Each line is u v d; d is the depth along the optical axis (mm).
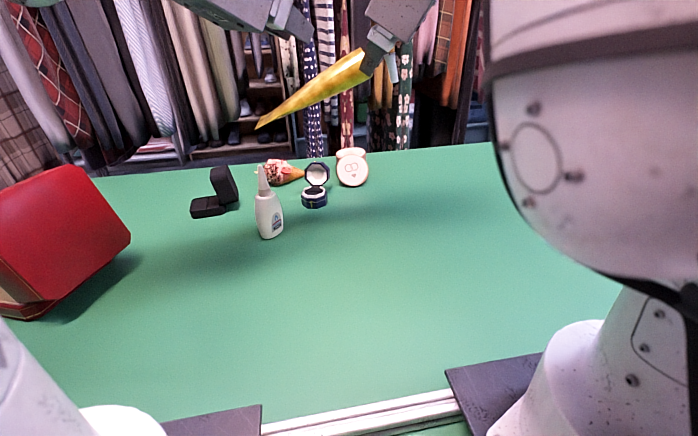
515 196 112
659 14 61
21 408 118
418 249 500
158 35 729
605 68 69
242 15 272
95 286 450
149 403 315
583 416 199
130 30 659
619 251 85
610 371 190
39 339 379
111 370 345
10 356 119
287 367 343
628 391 180
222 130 2842
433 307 405
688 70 61
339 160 662
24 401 120
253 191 668
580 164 80
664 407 166
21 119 955
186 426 272
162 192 673
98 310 414
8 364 117
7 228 344
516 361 313
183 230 557
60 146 752
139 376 339
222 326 389
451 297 418
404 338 369
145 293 437
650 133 67
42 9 622
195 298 427
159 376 338
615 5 65
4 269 349
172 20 672
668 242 76
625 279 140
